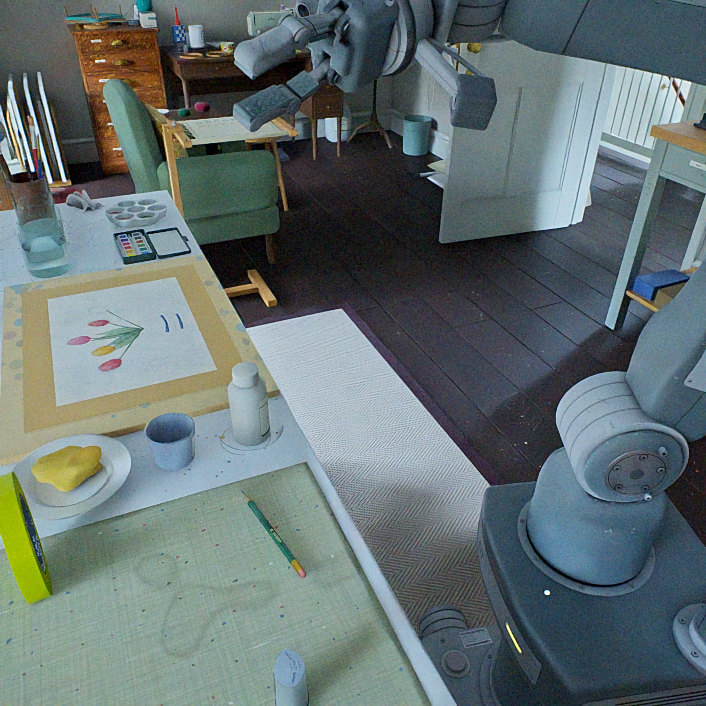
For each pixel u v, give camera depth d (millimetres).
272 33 351
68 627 595
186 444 749
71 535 684
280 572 648
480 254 3453
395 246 3524
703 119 2311
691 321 598
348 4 374
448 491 1988
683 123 2390
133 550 669
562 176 3570
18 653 573
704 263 606
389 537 1835
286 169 4613
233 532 690
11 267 1214
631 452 634
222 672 561
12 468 768
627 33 450
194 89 4691
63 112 4473
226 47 4287
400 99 5318
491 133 3286
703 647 660
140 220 1364
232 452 796
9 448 779
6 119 4230
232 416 787
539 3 440
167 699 541
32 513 691
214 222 3035
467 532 1854
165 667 564
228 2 4538
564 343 2720
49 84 4350
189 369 922
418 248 3507
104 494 716
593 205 4092
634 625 697
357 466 2075
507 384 2469
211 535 686
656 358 627
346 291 3081
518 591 731
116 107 2689
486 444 2180
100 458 742
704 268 604
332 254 3428
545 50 467
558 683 657
